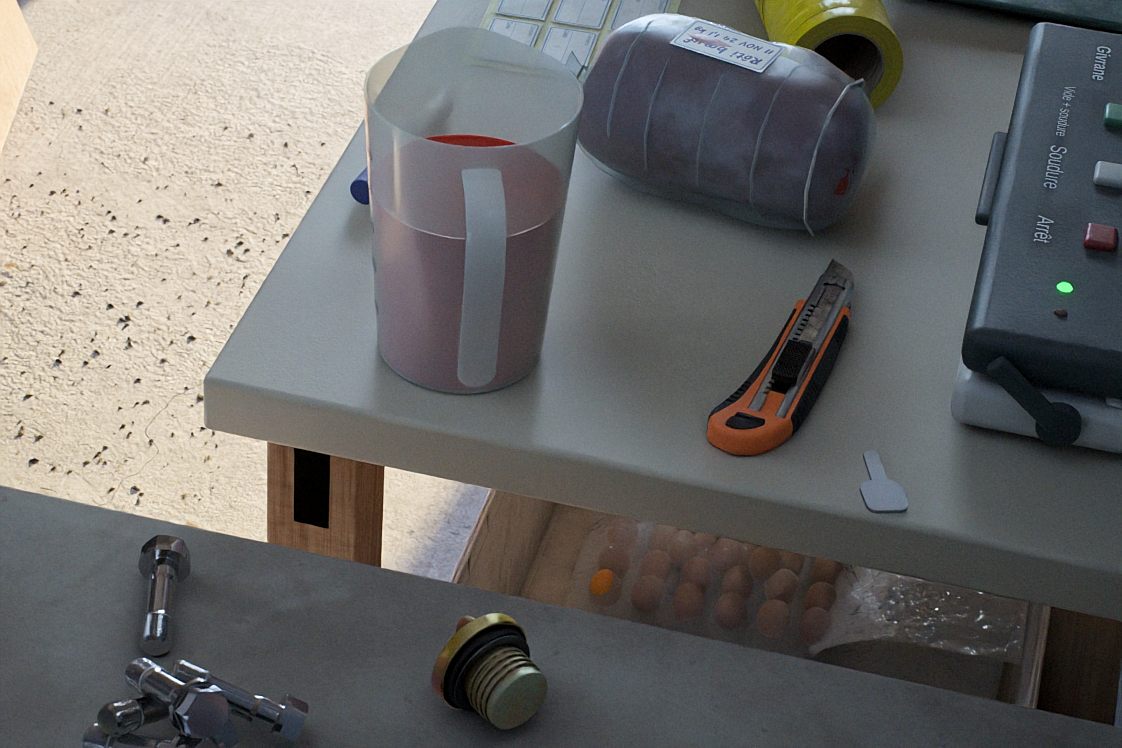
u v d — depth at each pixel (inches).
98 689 50.51
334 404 55.70
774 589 64.56
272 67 136.92
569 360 57.50
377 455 56.10
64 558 53.51
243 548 54.13
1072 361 54.49
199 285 120.60
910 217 63.13
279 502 58.63
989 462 55.56
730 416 55.23
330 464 57.62
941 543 53.74
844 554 54.52
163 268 121.50
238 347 57.08
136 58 136.73
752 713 51.18
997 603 66.68
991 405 55.57
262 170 128.83
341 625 52.44
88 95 133.44
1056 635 70.63
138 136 130.60
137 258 122.00
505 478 55.59
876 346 58.71
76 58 136.32
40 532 54.11
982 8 71.53
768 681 51.95
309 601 52.95
